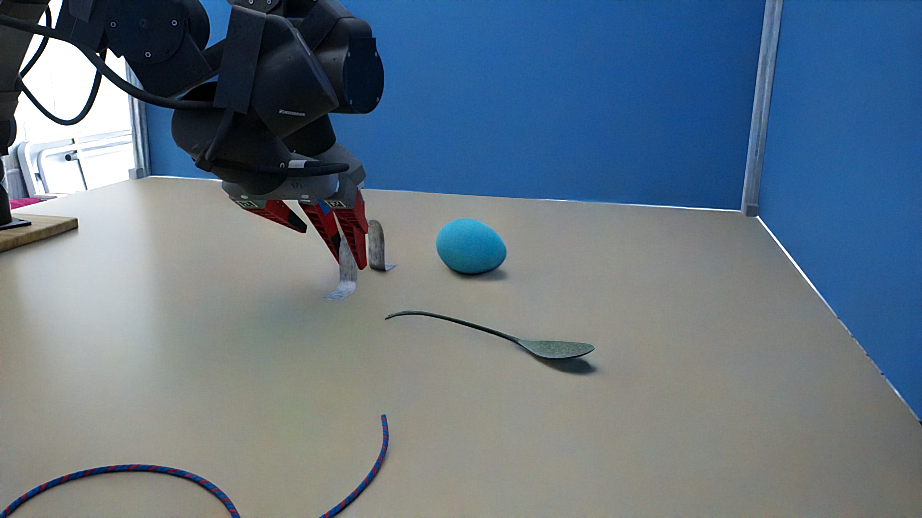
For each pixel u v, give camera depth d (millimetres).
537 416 509
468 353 610
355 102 604
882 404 536
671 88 1149
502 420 502
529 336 648
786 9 1042
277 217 680
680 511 407
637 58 1148
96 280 774
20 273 791
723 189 1171
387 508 405
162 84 501
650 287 789
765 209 1084
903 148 579
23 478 425
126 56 493
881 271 606
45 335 629
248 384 547
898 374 556
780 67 1053
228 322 666
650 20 1130
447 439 476
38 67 2577
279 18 503
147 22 488
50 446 459
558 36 1163
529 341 622
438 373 572
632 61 1150
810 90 877
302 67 500
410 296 745
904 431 499
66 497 408
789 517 404
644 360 604
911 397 530
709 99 1142
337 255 759
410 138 1252
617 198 1207
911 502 420
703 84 1138
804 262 847
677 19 1122
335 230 751
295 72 501
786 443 480
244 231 985
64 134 2722
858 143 688
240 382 550
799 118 920
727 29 1112
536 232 1012
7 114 895
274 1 604
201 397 526
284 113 511
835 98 772
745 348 632
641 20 1133
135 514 395
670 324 684
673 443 477
